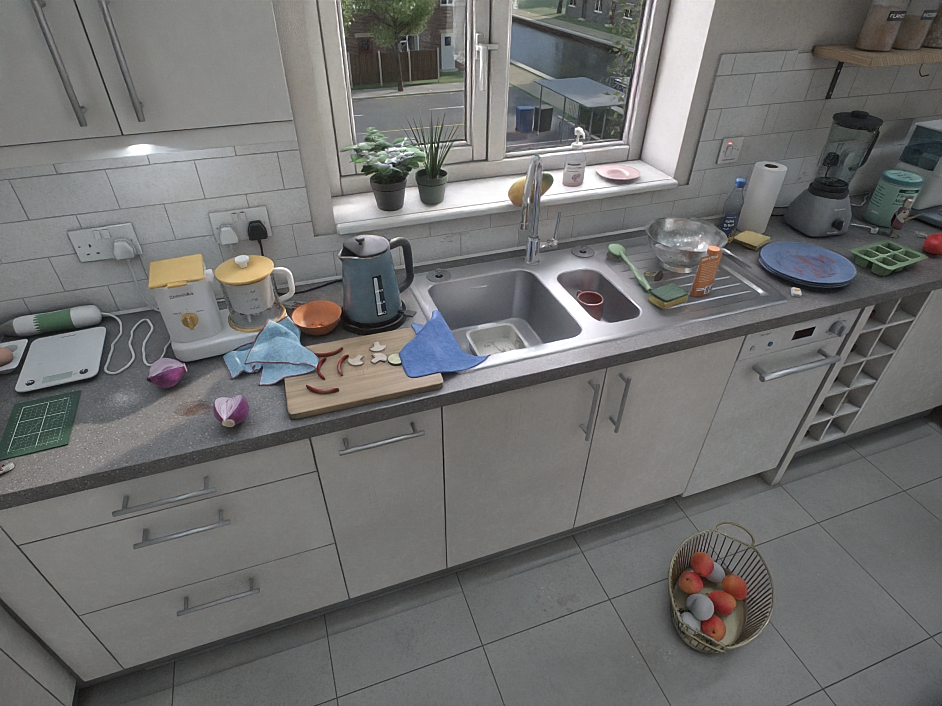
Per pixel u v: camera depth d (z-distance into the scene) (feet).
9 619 4.079
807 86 6.029
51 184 4.209
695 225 5.821
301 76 4.381
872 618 5.780
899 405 7.222
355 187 5.727
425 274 5.528
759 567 5.765
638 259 5.852
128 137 3.345
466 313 5.710
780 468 6.965
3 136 3.124
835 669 5.376
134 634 4.653
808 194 6.211
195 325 4.230
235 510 4.196
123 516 3.865
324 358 4.315
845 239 6.237
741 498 7.015
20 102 3.061
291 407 3.910
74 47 3.002
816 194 6.123
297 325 4.575
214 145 3.529
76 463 3.564
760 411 6.015
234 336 4.415
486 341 5.572
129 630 4.602
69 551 3.887
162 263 4.244
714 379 5.312
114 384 4.187
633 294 5.246
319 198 4.999
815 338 5.512
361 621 5.745
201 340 4.366
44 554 3.828
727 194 6.558
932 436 7.890
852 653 5.496
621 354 4.535
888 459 7.541
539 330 5.634
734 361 5.249
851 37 5.886
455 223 5.574
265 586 4.864
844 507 6.907
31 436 3.739
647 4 5.695
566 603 5.909
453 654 5.486
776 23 5.495
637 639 5.608
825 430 6.942
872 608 5.866
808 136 6.452
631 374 4.838
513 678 5.310
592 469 5.518
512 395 4.481
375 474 4.486
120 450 3.656
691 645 5.513
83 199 4.342
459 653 5.494
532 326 5.778
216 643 5.482
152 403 4.021
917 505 6.931
